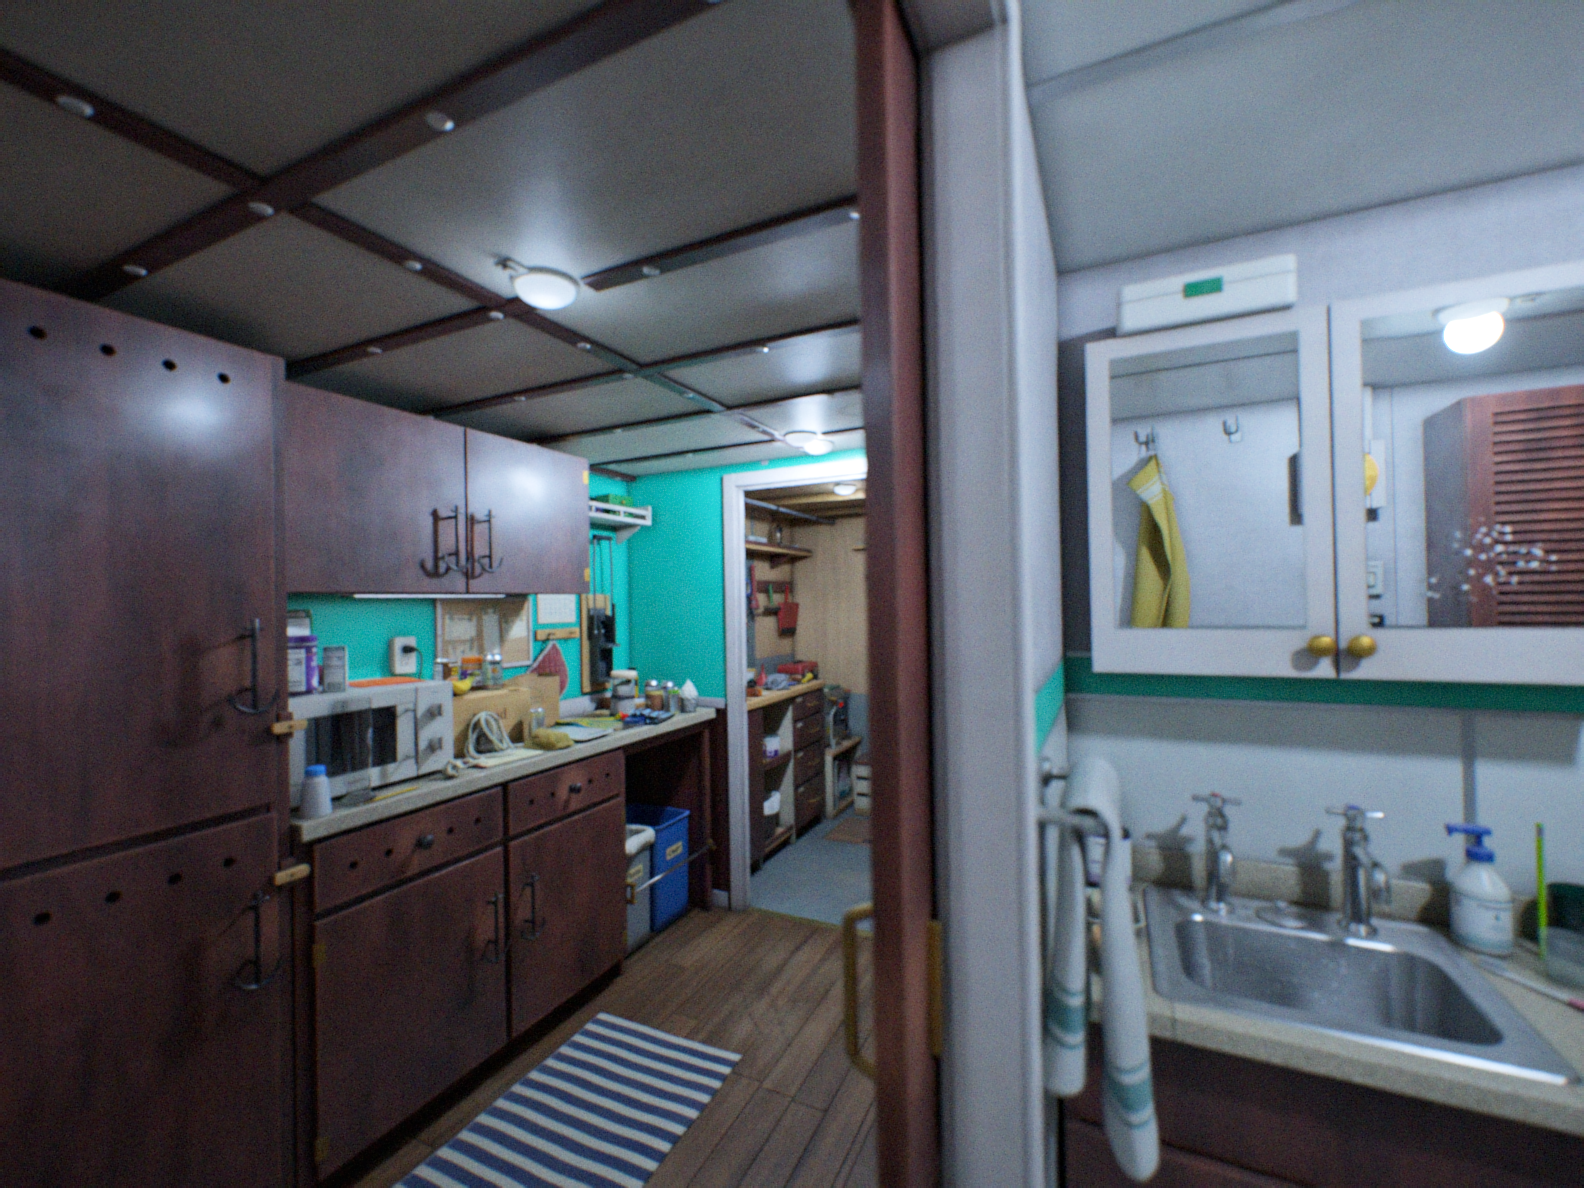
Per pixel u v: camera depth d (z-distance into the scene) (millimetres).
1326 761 1114
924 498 679
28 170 934
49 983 1128
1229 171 986
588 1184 1583
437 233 1110
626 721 2554
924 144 641
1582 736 983
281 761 1466
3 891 1084
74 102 793
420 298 1341
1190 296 1048
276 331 1486
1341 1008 990
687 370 1782
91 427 1189
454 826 1823
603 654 3050
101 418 1201
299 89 798
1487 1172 724
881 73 568
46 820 1129
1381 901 922
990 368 611
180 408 1303
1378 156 958
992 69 610
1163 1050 857
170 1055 1269
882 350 568
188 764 1303
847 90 816
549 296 1263
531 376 1806
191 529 1315
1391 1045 764
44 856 1126
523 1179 1600
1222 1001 851
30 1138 1105
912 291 622
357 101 819
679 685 3126
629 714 2630
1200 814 1192
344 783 1661
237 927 1370
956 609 624
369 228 1091
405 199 1016
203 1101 1313
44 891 1125
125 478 1228
